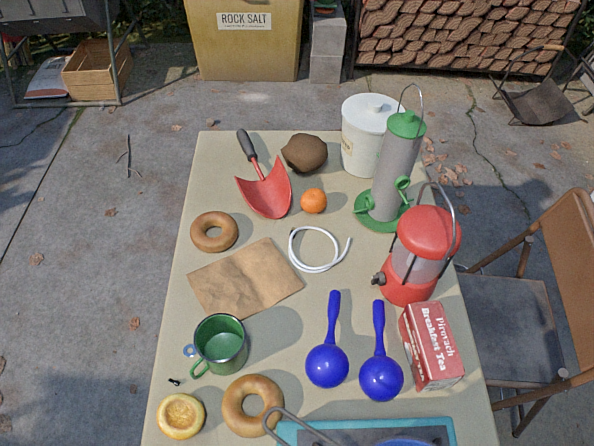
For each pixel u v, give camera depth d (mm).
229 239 846
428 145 2148
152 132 2207
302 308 783
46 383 1370
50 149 2124
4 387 1352
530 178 2030
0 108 2364
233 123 2257
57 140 2169
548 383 948
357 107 915
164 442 631
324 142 986
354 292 805
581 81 2645
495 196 1947
